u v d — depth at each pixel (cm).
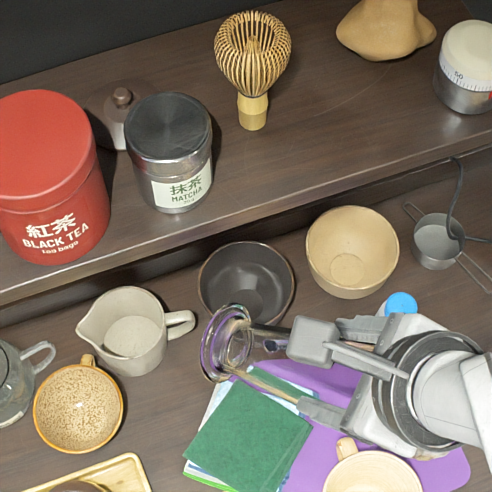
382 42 69.7
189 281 112.6
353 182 69.0
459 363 44.4
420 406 44.9
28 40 69.8
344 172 68.1
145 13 72.3
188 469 99.6
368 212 108.9
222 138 69.8
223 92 72.1
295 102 71.4
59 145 57.4
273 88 72.2
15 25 67.8
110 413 102.2
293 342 46.1
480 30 67.1
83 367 101.2
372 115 70.7
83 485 93.6
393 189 116.1
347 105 71.2
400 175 113.8
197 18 75.3
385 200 117.8
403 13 68.6
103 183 63.5
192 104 62.2
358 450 101.5
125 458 100.2
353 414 51.7
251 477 97.8
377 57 70.7
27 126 58.2
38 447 102.4
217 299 109.6
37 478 100.6
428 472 100.0
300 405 62.4
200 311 110.6
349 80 72.5
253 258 109.5
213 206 66.9
